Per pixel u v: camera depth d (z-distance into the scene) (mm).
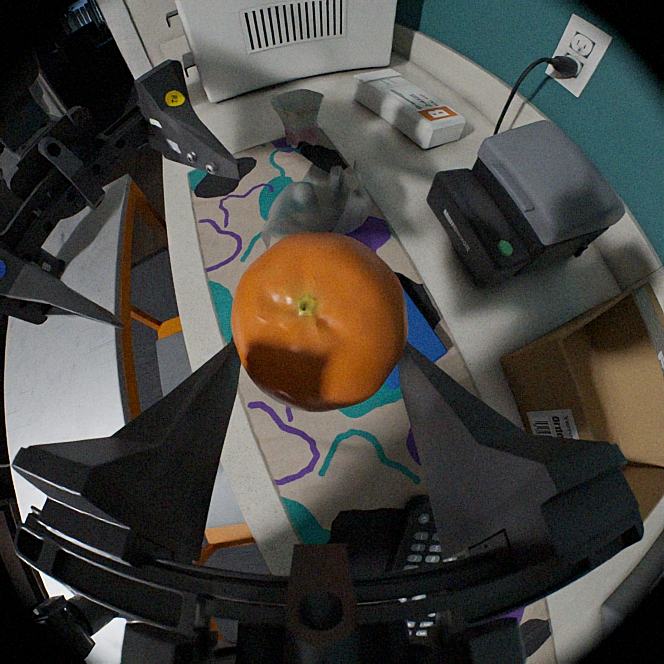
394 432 236
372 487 222
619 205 162
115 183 403
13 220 72
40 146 69
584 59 159
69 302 79
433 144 332
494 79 309
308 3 259
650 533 163
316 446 234
